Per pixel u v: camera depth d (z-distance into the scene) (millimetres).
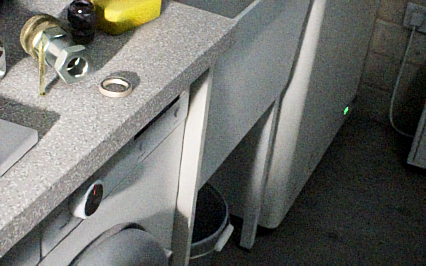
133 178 1051
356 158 2454
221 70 1195
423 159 2365
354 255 2050
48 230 854
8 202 681
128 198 1057
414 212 2249
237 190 2014
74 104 833
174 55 962
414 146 2355
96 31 990
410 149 2543
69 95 848
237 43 1221
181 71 933
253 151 1931
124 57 940
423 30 2439
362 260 2037
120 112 832
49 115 809
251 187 1888
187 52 973
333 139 2534
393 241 2122
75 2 937
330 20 1796
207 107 1166
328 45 1872
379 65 2570
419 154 2362
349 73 2325
